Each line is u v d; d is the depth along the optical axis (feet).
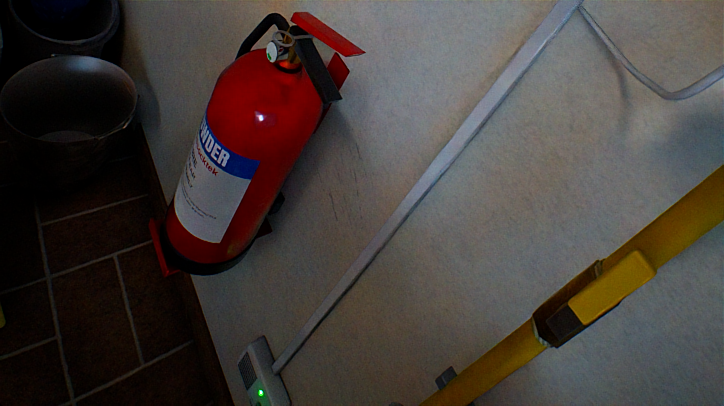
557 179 1.433
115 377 3.066
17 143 3.314
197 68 3.380
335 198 2.232
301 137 1.911
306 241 2.415
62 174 3.566
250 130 1.791
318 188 2.330
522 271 1.522
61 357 3.009
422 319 1.842
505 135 1.563
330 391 2.289
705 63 1.151
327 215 2.280
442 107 1.755
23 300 3.145
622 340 1.299
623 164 1.293
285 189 2.551
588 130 1.363
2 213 3.486
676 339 1.201
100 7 4.824
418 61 1.838
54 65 3.794
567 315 1.131
